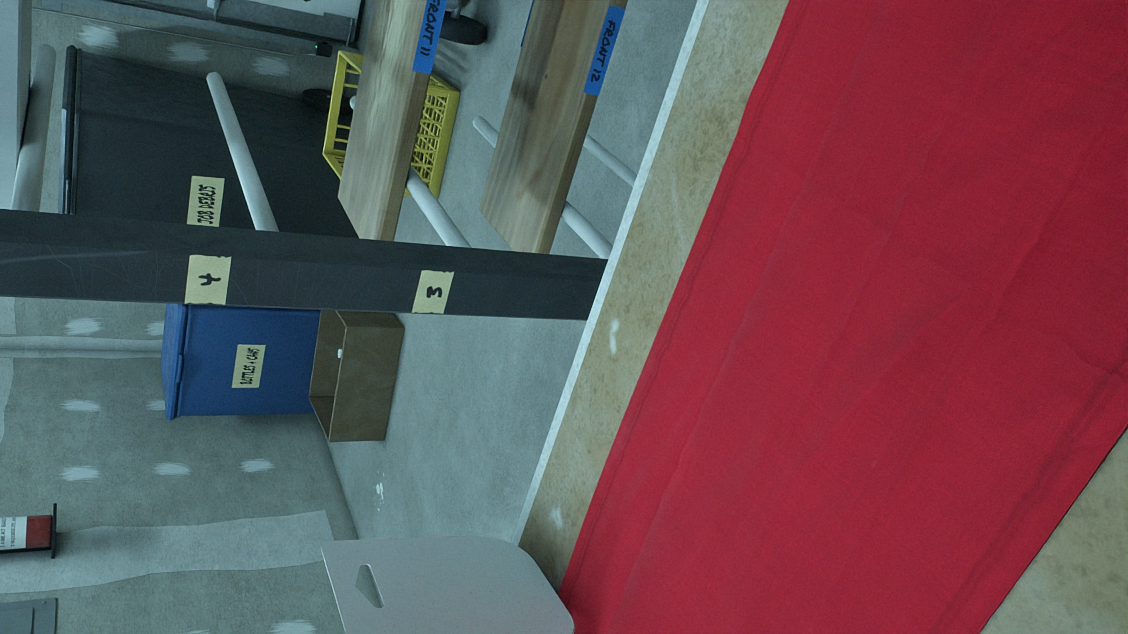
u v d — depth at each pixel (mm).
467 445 2370
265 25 3328
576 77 794
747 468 327
